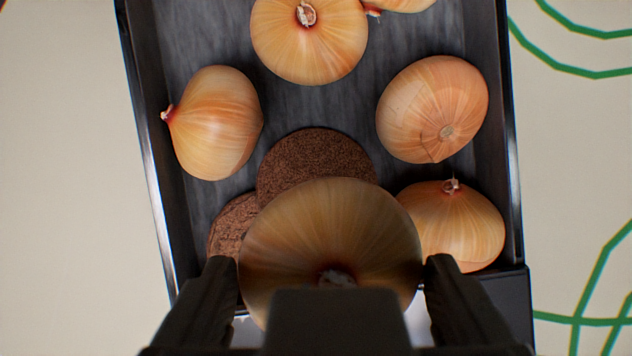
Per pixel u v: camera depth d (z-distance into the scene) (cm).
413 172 38.3
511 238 33.2
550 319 41.5
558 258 40.8
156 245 39.1
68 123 37.4
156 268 39.4
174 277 32.4
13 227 38.4
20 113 37.2
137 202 38.6
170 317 15.4
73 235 38.7
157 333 14.6
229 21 36.1
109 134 37.7
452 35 36.9
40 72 36.8
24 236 38.6
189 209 38.0
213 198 38.0
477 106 31.8
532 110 38.8
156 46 35.3
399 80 32.1
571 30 38.0
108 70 37.0
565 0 37.7
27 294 39.3
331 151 36.4
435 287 17.7
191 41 36.2
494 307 15.7
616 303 41.6
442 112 31.2
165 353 12.1
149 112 31.5
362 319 9.7
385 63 37.0
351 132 37.7
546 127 39.1
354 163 36.6
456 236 30.9
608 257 40.9
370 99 37.3
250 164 37.7
